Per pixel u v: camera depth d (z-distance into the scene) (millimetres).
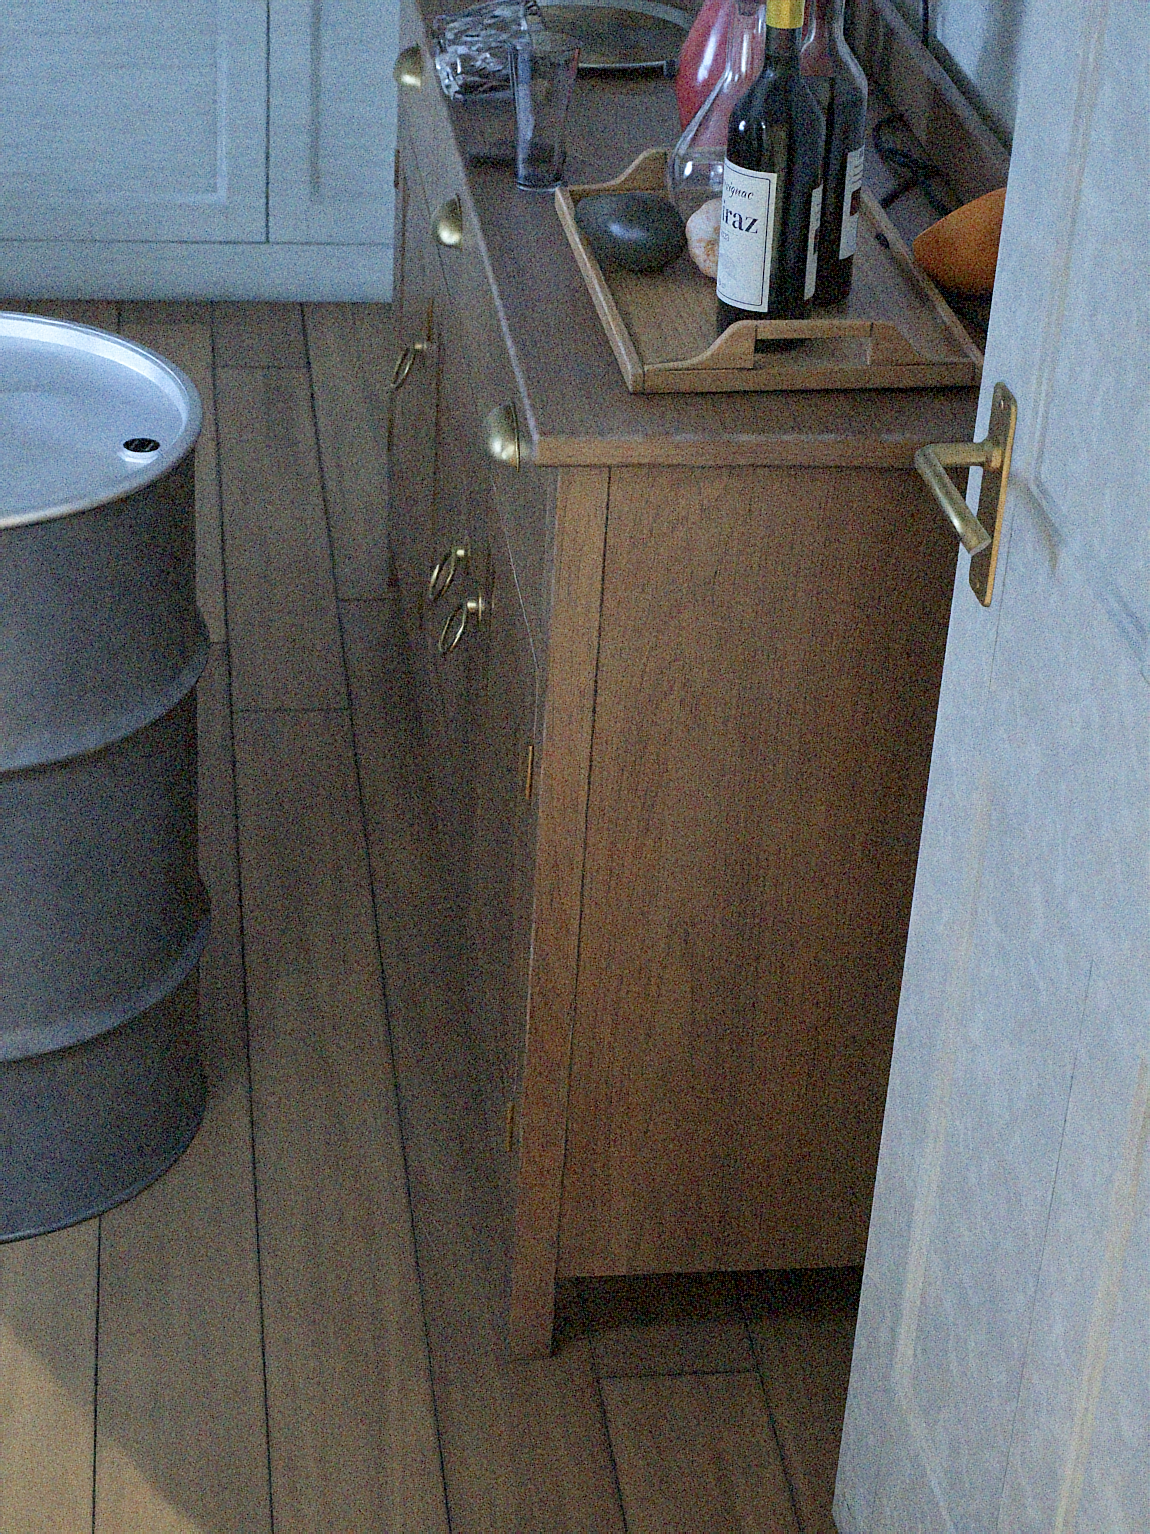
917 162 2764
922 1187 2200
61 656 2491
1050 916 1912
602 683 2322
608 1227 2594
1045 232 1853
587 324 2386
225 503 4169
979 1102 2077
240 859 3356
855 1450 2412
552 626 2286
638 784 2372
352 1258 2761
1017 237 1907
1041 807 1896
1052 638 1865
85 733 2538
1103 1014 1793
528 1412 2595
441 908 3292
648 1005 2481
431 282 3251
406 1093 2989
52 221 4728
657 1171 2570
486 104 2871
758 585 2296
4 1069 2661
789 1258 2638
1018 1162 1994
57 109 4648
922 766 2398
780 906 2448
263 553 4038
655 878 2419
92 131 4673
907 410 2270
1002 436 1938
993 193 2435
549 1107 2515
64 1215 2772
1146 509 1719
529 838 2429
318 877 3332
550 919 2421
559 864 2395
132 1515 2459
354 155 4747
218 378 4557
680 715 2345
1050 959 1915
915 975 2195
